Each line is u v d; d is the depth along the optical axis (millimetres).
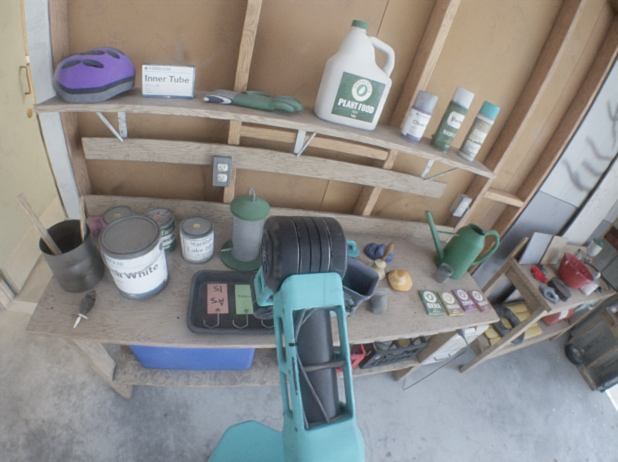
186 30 623
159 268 679
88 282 634
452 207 1210
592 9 610
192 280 741
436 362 1680
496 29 719
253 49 709
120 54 470
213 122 851
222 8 602
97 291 654
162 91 557
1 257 1072
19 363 967
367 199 1122
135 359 1018
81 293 631
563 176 1198
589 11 620
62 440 816
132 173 906
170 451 982
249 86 791
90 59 425
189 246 787
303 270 304
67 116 643
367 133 700
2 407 770
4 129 973
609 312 1719
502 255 1638
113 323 604
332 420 278
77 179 779
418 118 719
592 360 2007
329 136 921
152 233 642
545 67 778
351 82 613
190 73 551
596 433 1367
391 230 1228
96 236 783
